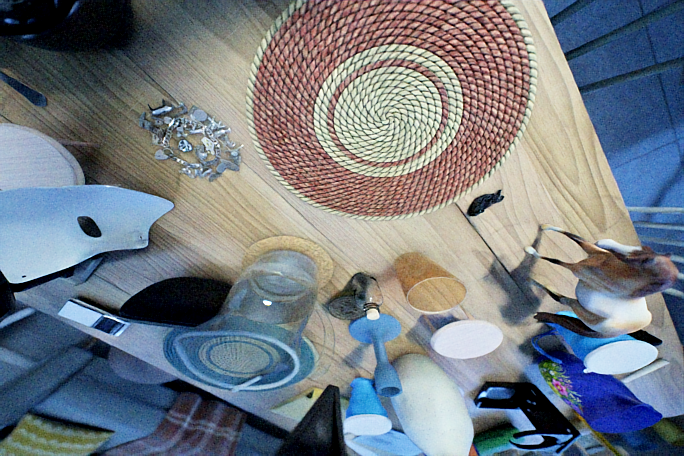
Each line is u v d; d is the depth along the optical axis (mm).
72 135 276
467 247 337
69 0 172
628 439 1203
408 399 359
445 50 228
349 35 223
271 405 551
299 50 229
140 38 232
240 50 235
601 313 250
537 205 305
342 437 163
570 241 330
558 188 294
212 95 254
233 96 254
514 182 292
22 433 1102
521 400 509
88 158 288
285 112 256
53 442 1137
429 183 289
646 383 483
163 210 314
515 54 227
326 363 472
